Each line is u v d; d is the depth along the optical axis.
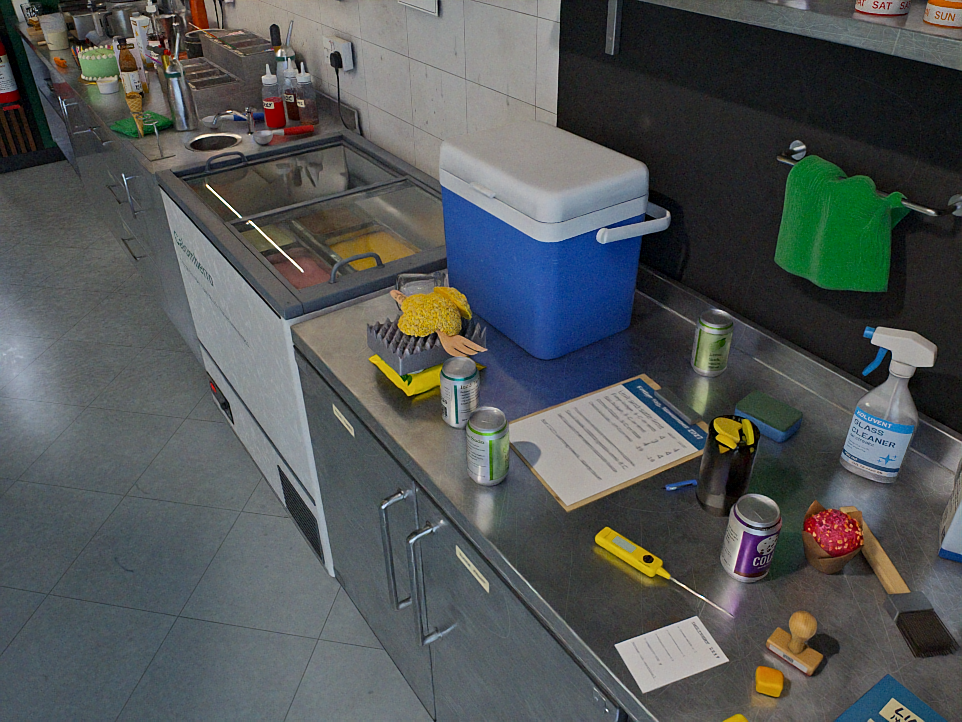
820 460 1.272
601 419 1.362
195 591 2.195
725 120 1.424
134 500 2.497
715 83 1.415
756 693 0.934
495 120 2.026
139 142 2.608
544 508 1.194
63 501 2.496
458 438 1.333
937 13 0.867
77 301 3.560
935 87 1.100
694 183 1.536
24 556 2.307
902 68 1.130
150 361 3.148
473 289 1.636
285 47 2.757
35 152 4.984
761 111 1.354
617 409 1.384
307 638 2.064
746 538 1.021
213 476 2.585
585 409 1.386
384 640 1.853
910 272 1.224
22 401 2.939
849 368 1.377
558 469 1.259
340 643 2.050
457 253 1.640
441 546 1.312
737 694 0.933
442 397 1.325
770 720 0.905
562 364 1.508
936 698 0.922
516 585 1.109
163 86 3.085
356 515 1.691
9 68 4.568
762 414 1.322
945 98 1.094
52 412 2.881
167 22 3.524
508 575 1.121
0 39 4.594
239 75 2.864
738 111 1.394
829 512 1.074
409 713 1.884
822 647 0.984
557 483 1.233
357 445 1.517
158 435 2.764
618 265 1.496
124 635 2.076
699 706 0.922
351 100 2.698
